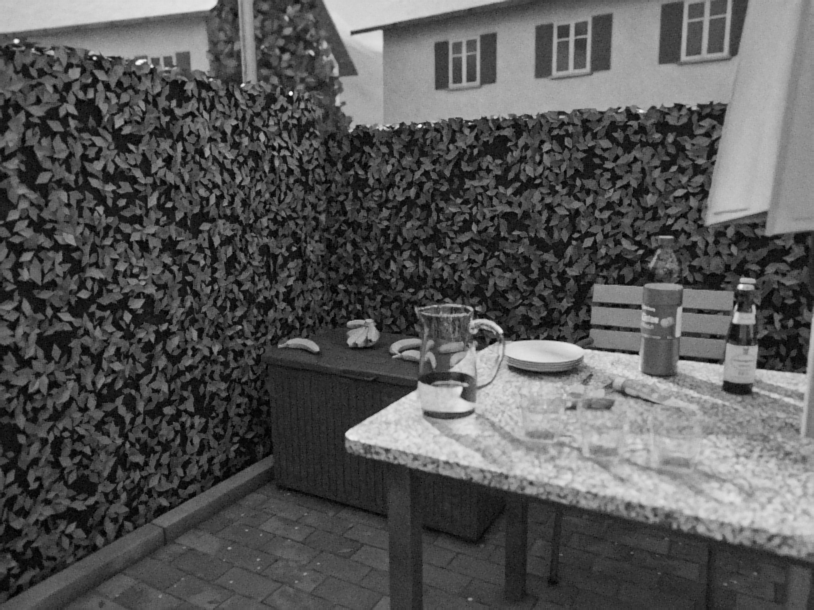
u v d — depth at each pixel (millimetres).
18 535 1851
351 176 2898
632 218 2325
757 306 2185
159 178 2176
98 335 2004
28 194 1780
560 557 2059
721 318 2016
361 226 2930
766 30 1010
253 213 2588
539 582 1933
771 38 994
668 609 1802
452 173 2660
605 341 2166
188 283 2324
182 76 2212
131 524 2173
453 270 2736
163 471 2284
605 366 1567
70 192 1896
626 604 1826
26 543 1874
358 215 2910
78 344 1945
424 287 2821
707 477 979
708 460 1038
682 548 2097
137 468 2194
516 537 1810
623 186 2334
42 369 1856
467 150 2603
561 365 1490
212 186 2387
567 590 1893
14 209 1768
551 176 2447
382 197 2840
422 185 2739
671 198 2245
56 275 1889
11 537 1834
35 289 1837
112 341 2053
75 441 1984
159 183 2180
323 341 2623
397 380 2150
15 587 1841
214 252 2422
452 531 2162
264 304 2688
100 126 1973
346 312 3057
